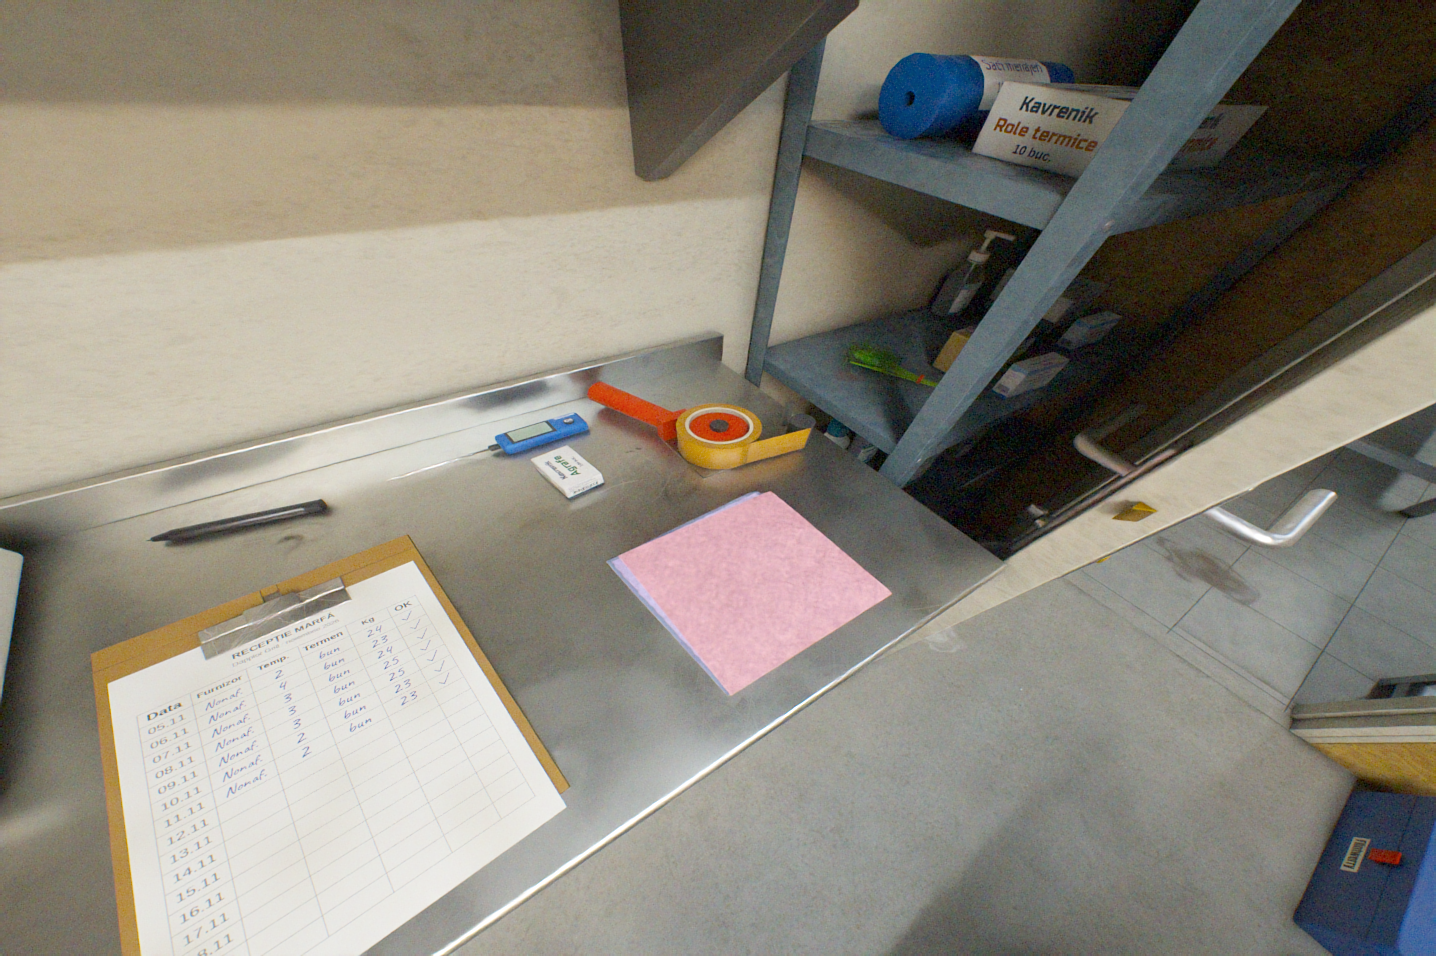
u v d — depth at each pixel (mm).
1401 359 231
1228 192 433
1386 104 620
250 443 468
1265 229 758
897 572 484
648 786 336
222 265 359
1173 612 1385
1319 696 1235
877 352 738
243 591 414
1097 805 1017
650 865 889
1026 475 1351
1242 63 266
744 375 839
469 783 326
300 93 311
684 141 384
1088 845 965
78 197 297
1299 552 1597
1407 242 664
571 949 803
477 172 395
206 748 328
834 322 853
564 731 356
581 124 407
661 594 440
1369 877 892
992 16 528
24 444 383
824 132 466
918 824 968
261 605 397
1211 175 454
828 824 956
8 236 295
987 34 543
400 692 363
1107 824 994
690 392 677
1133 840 977
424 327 476
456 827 308
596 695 376
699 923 838
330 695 358
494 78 354
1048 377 730
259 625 389
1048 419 1210
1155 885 928
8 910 269
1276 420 279
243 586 417
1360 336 343
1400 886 849
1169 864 953
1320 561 1575
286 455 490
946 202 747
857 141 445
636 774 340
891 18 472
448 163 381
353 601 412
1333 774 1100
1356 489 1864
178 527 454
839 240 689
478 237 436
